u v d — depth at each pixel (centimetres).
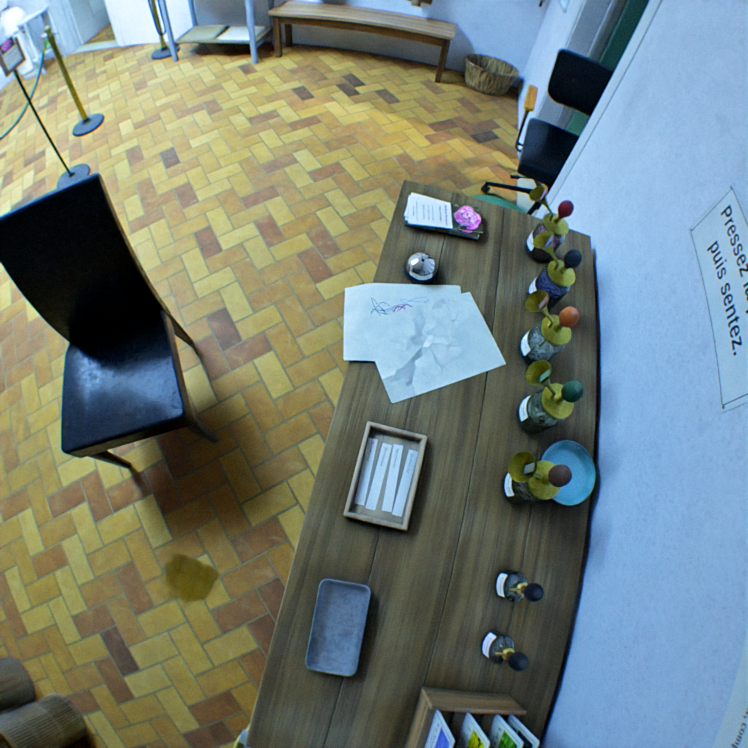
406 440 84.1
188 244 201.4
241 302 190.1
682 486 57.4
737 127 51.0
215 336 182.3
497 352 94.7
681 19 64.1
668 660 43.6
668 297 73.9
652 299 80.1
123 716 111.0
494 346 95.3
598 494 84.0
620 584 64.7
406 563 75.1
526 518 80.1
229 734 115.7
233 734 116.0
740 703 25.4
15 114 255.9
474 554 76.6
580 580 78.8
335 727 60.5
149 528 146.5
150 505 150.3
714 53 53.9
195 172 223.3
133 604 133.1
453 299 99.3
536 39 247.5
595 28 151.8
